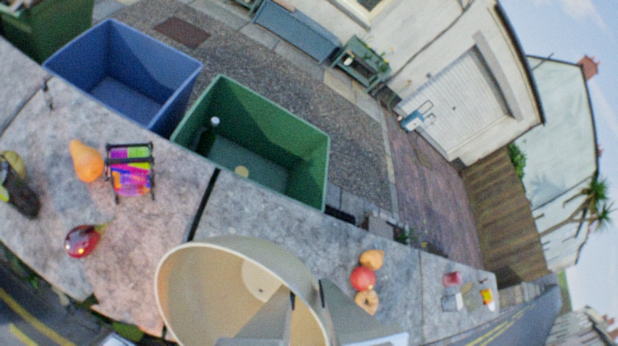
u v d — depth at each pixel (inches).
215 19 93.30
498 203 168.91
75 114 12.58
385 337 2.73
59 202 9.47
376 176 107.47
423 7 106.10
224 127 40.08
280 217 22.21
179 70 30.55
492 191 179.51
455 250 127.77
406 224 103.82
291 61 113.50
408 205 113.57
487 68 134.62
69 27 19.17
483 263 160.29
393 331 2.86
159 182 16.26
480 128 185.46
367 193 96.50
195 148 37.23
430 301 29.74
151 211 14.78
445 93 164.52
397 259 29.81
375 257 23.90
